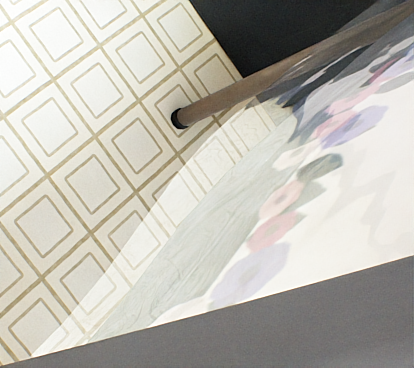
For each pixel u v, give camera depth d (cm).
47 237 92.4
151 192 101.3
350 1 96.5
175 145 104.7
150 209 100.7
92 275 94.6
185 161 105.1
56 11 98.9
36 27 97.0
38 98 95.3
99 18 102.2
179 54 108.0
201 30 111.0
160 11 107.7
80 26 100.4
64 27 99.1
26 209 91.6
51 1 98.8
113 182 98.6
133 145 101.2
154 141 103.1
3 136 91.8
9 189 91.0
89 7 101.7
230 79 112.0
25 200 91.8
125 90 102.2
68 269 93.0
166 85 105.9
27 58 95.5
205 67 110.0
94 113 99.1
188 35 109.5
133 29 104.8
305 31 102.5
